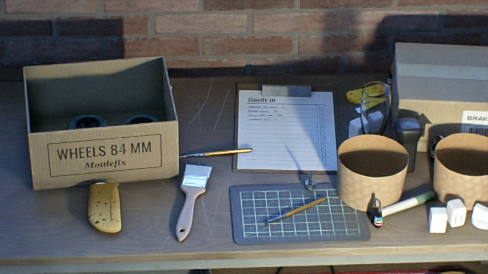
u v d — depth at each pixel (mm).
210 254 2696
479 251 2738
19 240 2710
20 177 2865
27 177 2865
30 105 2986
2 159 2911
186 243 2712
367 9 3154
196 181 2842
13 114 3037
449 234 2749
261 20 3150
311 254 2714
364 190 2759
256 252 2701
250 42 3186
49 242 2707
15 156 2920
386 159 2868
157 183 2858
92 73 2962
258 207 2799
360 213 2791
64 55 3175
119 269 2730
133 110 3042
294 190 2844
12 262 2676
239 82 3151
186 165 2890
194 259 2702
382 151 2862
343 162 2854
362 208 2791
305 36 3188
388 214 2786
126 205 2800
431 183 2875
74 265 2716
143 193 2831
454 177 2762
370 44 3212
